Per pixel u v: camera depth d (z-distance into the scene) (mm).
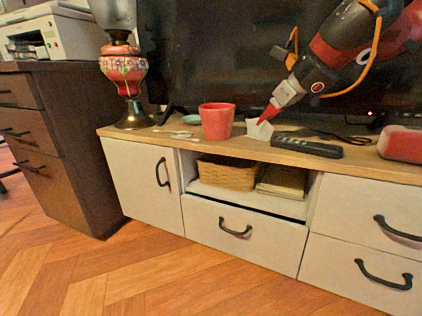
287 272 601
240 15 551
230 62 616
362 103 517
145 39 708
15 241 894
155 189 709
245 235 611
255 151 478
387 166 388
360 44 326
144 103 960
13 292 682
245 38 570
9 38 722
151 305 632
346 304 619
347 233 463
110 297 658
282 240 556
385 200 398
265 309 612
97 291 677
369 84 494
